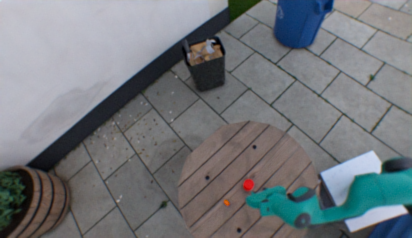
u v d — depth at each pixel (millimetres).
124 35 1725
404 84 1875
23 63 1303
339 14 2428
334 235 1434
